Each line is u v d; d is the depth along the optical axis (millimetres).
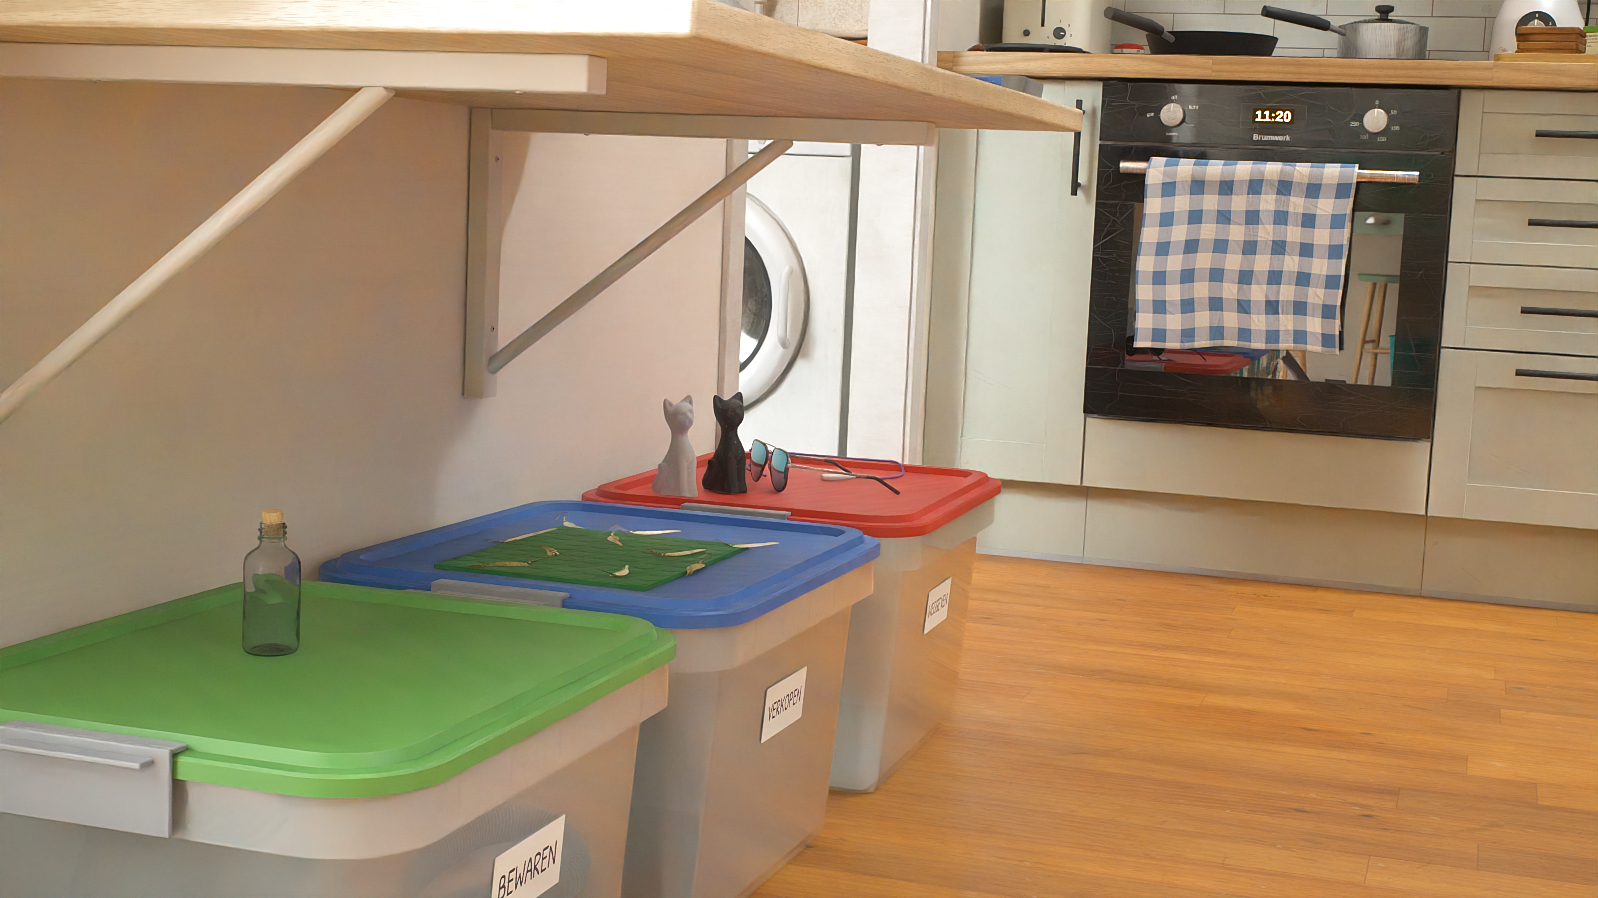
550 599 1700
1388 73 3487
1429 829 2230
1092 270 3675
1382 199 3508
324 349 1845
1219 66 3573
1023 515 3867
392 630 1562
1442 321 3556
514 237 2184
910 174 3660
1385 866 2094
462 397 2101
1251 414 3611
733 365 2818
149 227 1592
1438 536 3635
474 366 2091
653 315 2563
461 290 2081
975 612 3324
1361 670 3016
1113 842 2134
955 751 2465
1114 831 2173
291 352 1794
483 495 2163
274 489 1786
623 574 1806
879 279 3697
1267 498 3658
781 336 3815
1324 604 3530
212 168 1664
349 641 1518
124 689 1347
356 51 1252
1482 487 3542
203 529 1691
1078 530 3837
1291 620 3374
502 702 1326
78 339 1342
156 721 1272
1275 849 2135
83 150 1511
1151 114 3616
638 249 2032
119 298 1330
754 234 3856
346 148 1854
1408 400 3526
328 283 1843
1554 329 3488
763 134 1973
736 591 1735
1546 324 3492
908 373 3705
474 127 2066
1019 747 2497
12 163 1440
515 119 2053
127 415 1584
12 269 1448
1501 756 2555
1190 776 2401
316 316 1828
